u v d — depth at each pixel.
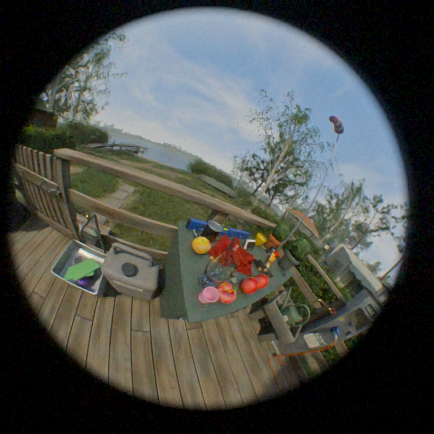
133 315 0.335
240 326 0.530
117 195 2.002
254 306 0.797
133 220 0.467
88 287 0.226
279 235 0.616
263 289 0.322
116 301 0.345
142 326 0.296
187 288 0.236
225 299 0.218
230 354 0.240
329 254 2.088
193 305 0.193
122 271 0.300
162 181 0.412
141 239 1.491
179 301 0.251
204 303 0.209
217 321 0.557
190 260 0.338
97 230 0.379
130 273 0.319
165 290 0.457
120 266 0.331
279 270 0.499
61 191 0.183
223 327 0.504
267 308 0.548
